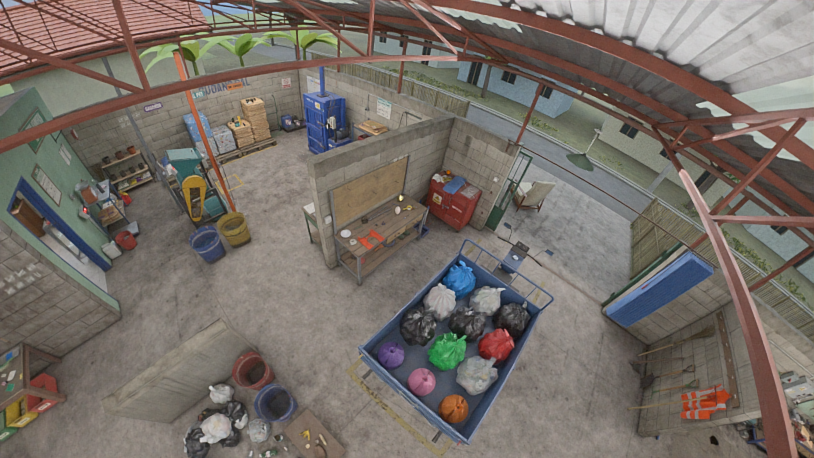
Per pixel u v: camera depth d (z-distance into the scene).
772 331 2.120
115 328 2.376
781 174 1.206
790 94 0.524
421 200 4.765
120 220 3.593
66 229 2.156
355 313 3.474
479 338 2.827
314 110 5.208
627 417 2.793
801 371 1.879
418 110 4.594
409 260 4.334
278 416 2.335
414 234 4.522
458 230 4.948
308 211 3.578
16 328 1.317
